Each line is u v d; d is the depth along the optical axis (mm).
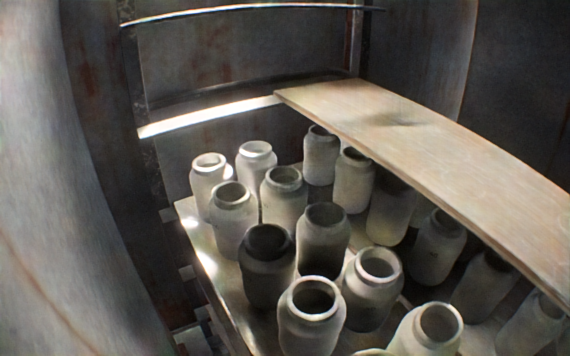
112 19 523
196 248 527
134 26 379
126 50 429
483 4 1039
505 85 1120
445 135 469
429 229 417
